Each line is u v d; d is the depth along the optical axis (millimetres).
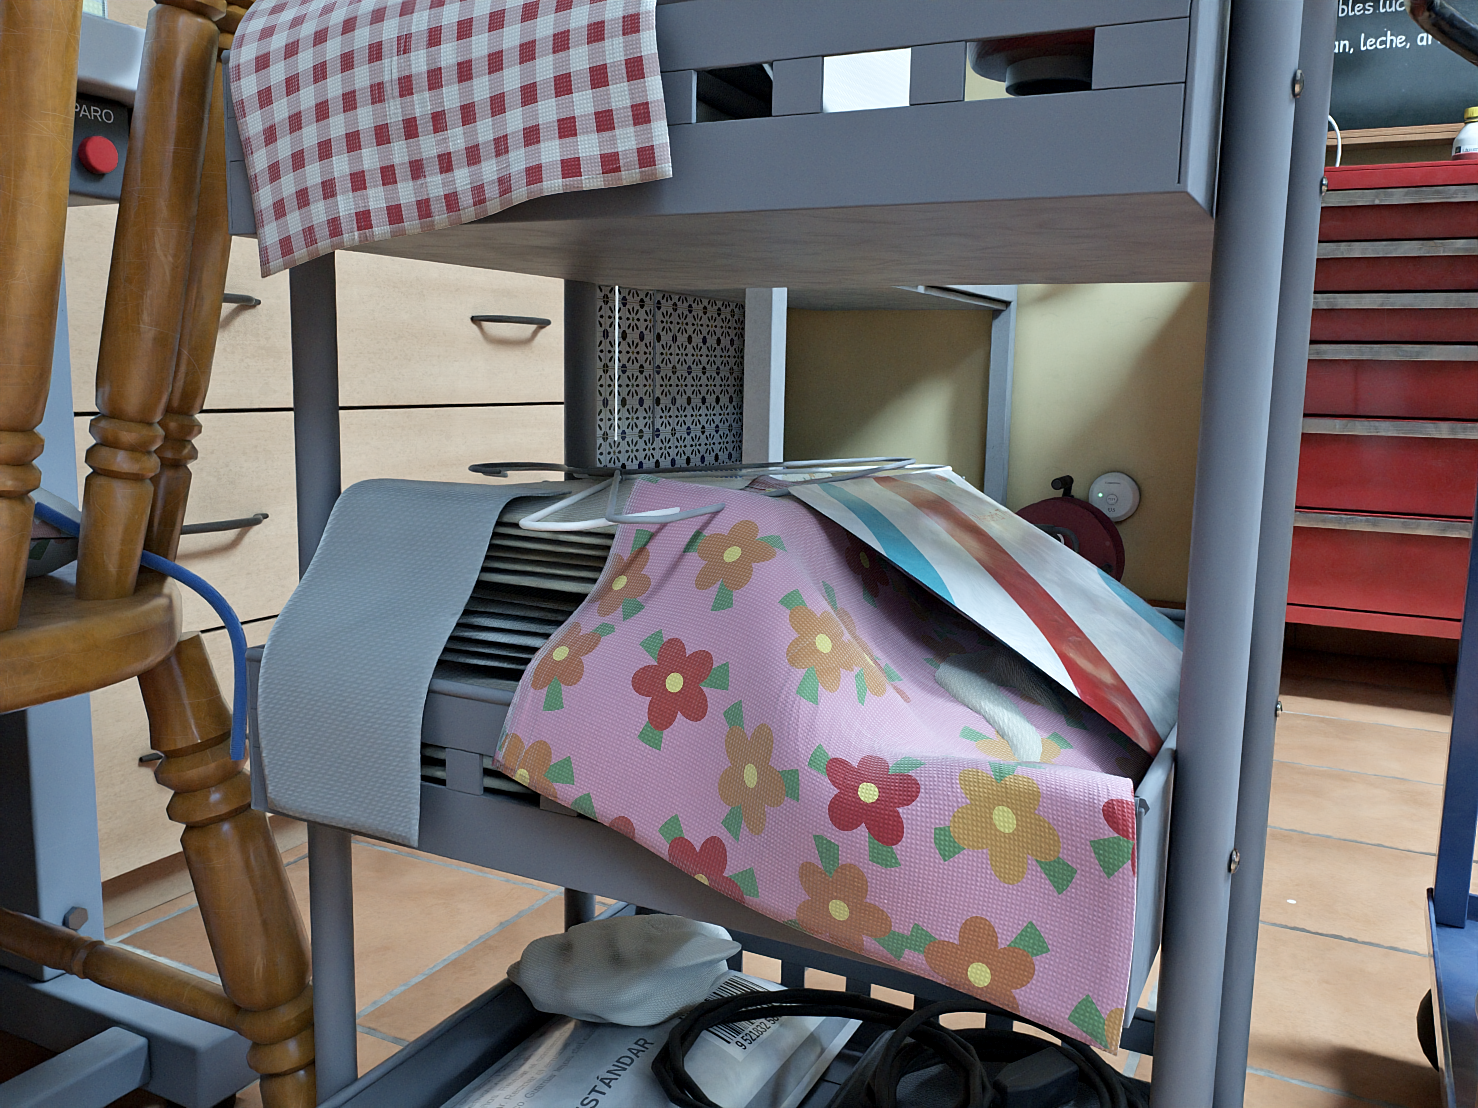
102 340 591
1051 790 391
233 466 1242
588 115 438
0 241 491
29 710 925
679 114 433
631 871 482
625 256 602
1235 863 431
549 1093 661
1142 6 360
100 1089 858
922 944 401
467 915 1258
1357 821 1582
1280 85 392
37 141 488
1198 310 2614
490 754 508
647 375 2669
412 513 575
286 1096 704
